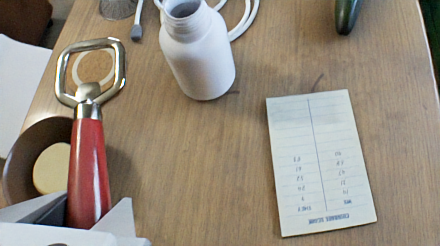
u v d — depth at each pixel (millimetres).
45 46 1543
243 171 379
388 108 431
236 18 511
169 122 411
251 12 518
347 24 479
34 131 351
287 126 410
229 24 504
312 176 374
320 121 415
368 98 439
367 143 403
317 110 424
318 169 379
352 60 473
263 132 409
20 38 1338
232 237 334
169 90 437
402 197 363
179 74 382
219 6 517
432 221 346
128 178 365
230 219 346
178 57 354
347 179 373
